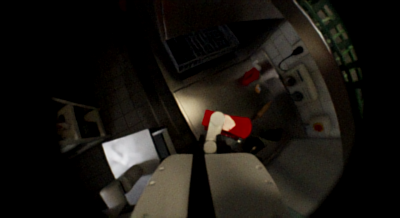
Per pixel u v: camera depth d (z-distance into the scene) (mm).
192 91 686
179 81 681
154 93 1440
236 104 735
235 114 717
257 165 80
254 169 74
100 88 1258
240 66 813
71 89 721
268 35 583
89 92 1048
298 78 513
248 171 72
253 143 642
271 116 782
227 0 213
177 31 243
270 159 685
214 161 90
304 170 435
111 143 541
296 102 586
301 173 432
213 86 725
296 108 675
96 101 1207
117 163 522
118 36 1478
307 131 649
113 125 1214
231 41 852
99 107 1205
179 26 231
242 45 820
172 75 679
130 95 1356
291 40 511
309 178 367
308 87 477
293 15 140
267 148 717
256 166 79
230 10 253
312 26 117
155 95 1442
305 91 502
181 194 51
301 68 482
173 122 1418
